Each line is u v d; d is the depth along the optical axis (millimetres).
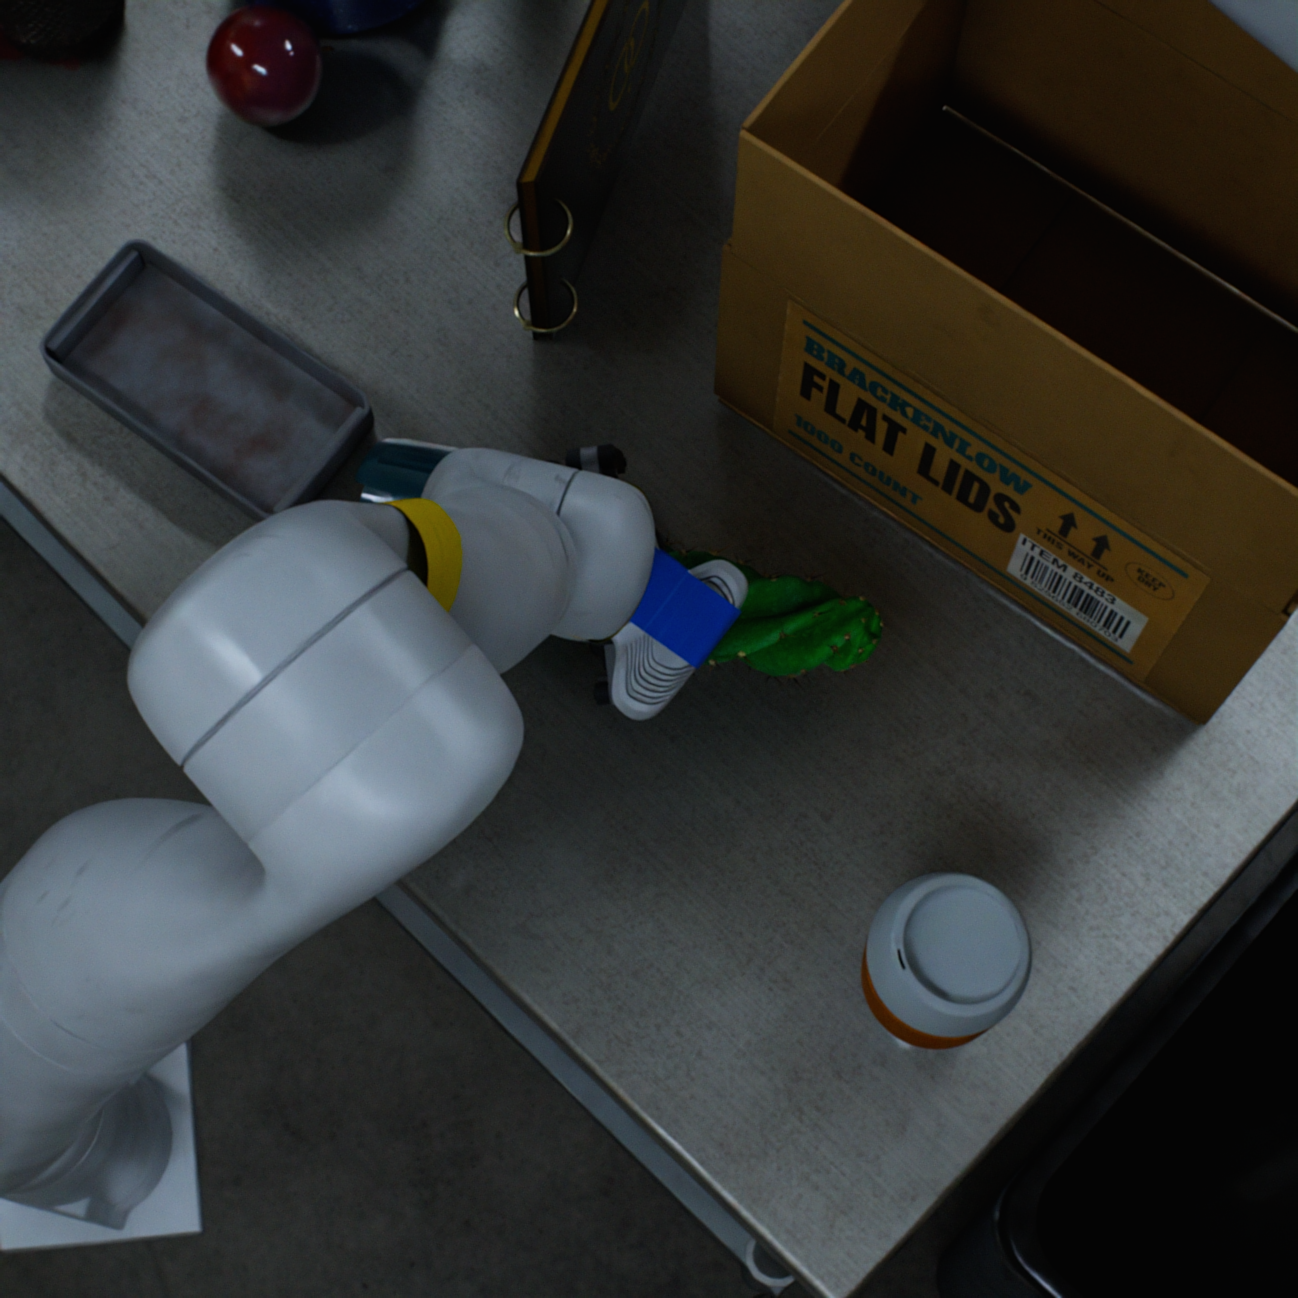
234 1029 2223
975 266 1461
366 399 1414
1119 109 1373
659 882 1348
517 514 882
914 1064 1312
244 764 666
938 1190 1289
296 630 660
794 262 1211
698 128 1504
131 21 1538
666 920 1340
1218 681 1297
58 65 1529
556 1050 1959
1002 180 1480
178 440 1436
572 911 1343
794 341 1291
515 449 1434
